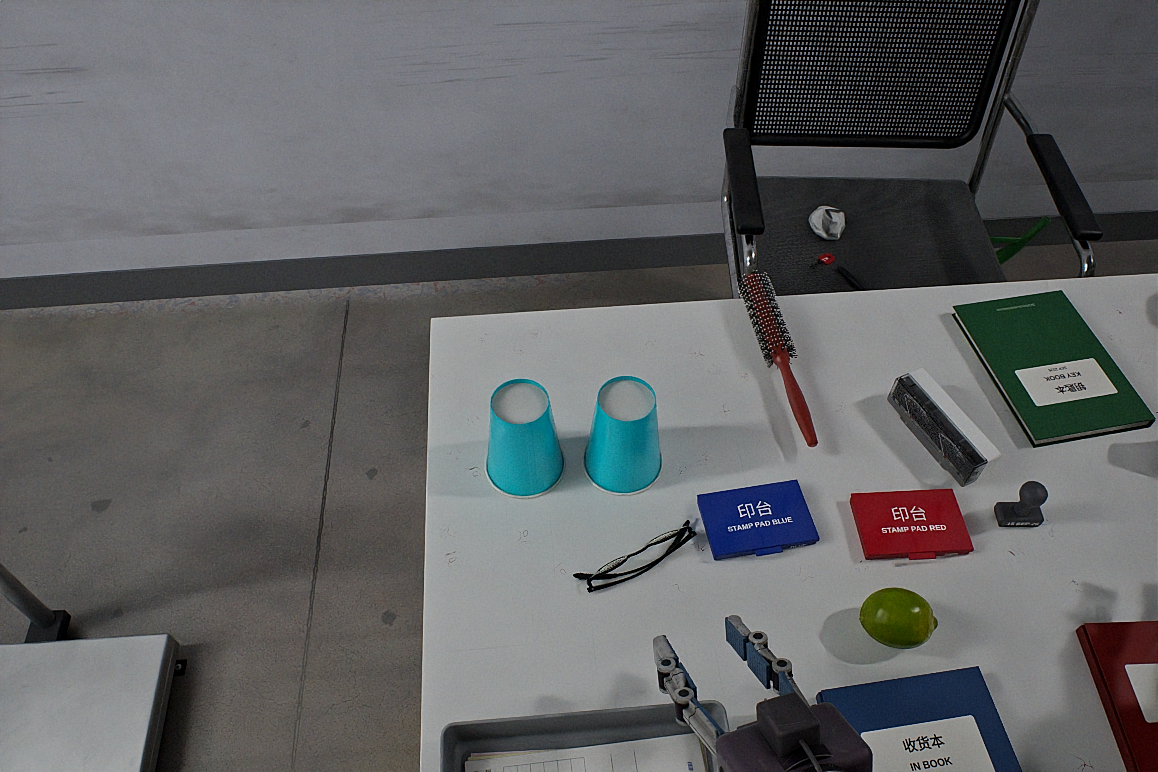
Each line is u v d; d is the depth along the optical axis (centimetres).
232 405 198.9
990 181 214.4
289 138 188.3
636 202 210.3
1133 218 227.2
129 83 175.0
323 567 173.7
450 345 110.0
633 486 95.7
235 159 191.1
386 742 152.7
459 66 178.9
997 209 221.7
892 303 114.5
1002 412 103.4
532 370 107.5
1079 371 105.0
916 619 81.7
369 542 177.2
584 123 192.0
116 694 149.6
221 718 155.1
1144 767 76.5
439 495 96.4
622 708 77.9
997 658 84.7
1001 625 86.8
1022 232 227.8
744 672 84.0
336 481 186.3
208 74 175.2
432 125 189.1
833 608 88.1
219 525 179.6
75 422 195.9
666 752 78.7
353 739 153.0
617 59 180.8
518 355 109.0
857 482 97.4
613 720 79.0
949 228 162.0
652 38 177.8
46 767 141.9
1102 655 83.0
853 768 59.1
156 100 178.5
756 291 111.5
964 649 85.3
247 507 182.3
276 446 191.9
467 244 215.9
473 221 210.5
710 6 173.5
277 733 153.6
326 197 201.2
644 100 188.8
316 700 157.2
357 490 184.9
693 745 79.1
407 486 185.5
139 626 165.8
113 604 168.6
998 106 160.4
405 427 195.1
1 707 148.0
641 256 223.1
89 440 192.8
